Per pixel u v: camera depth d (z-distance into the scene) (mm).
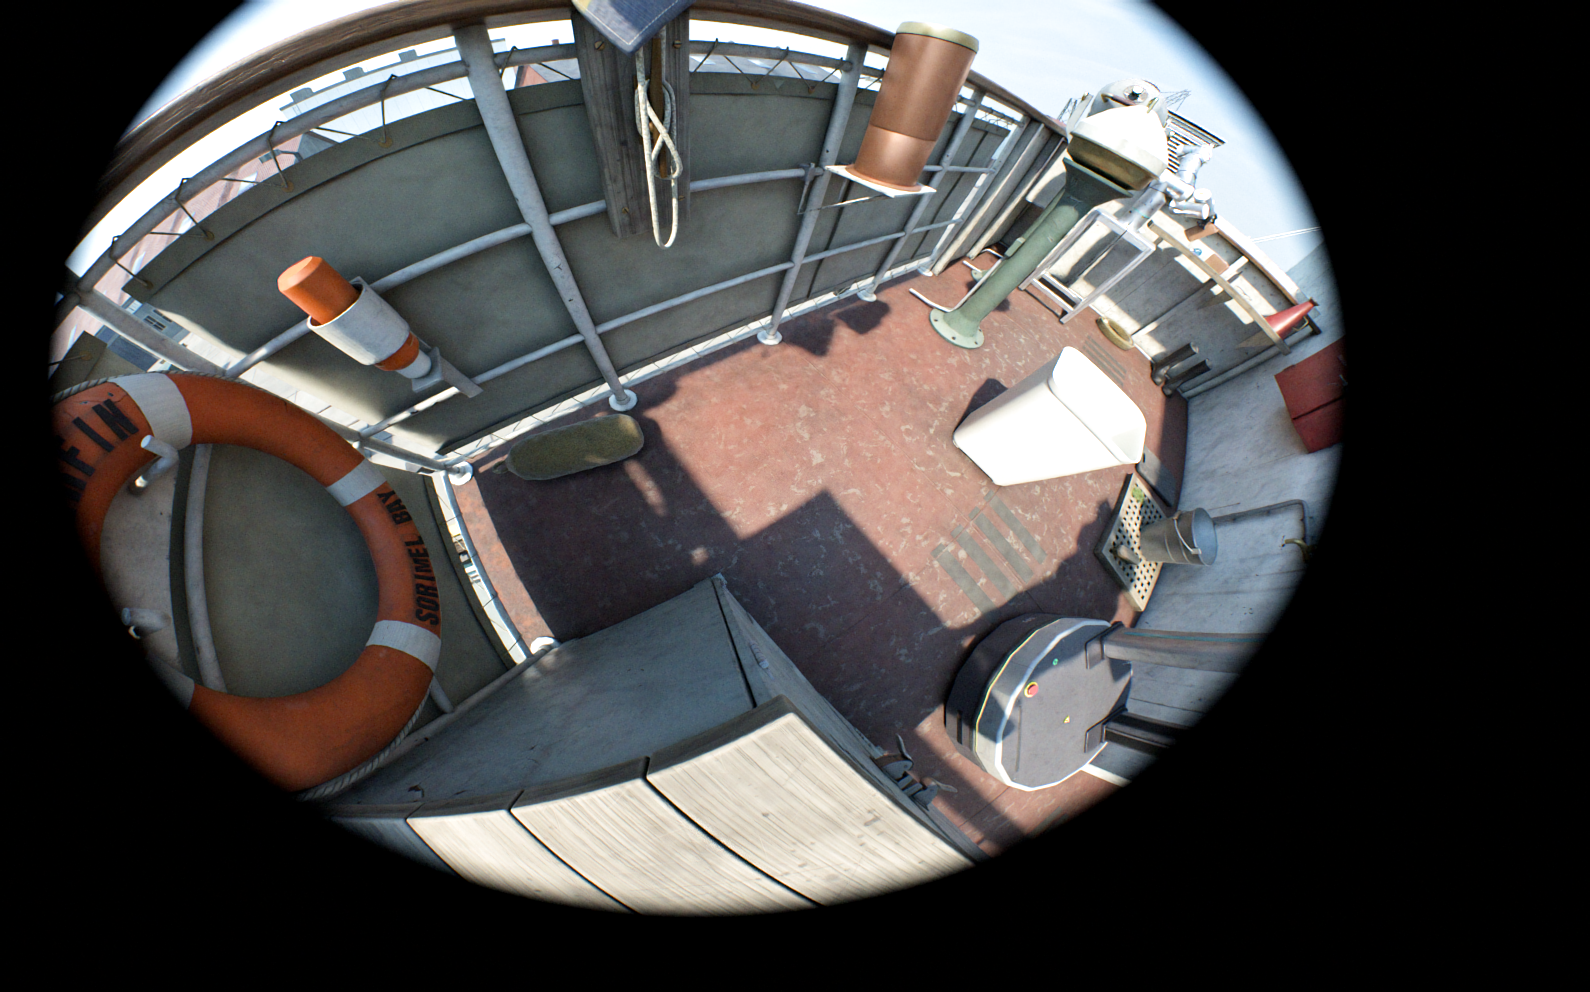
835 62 348
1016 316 1438
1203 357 943
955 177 922
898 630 655
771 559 801
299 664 152
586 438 842
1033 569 707
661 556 806
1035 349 1292
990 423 818
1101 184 472
